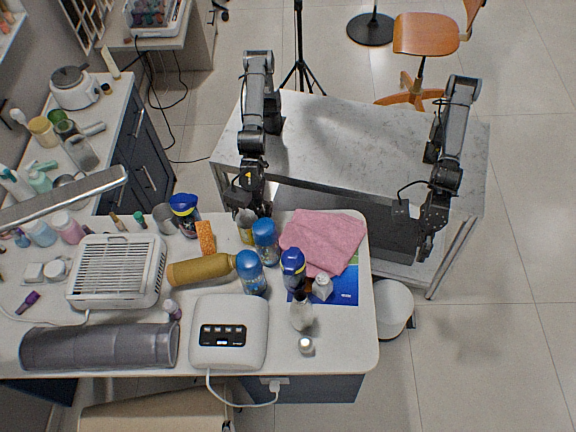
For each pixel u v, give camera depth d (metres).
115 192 1.712
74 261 1.312
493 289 2.083
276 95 1.516
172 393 1.449
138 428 1.385
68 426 1.837
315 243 1.344
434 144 1.465
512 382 1.858
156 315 1.284
